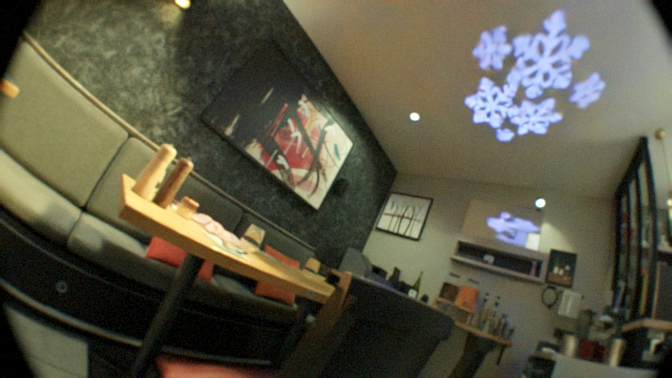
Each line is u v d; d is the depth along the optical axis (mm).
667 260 1145
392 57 1831
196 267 807
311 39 2013
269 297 1622
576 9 864
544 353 1146
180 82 1320
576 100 1310
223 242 657
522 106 1618
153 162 602
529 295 1865
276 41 1722
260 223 1734
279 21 1750
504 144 2042
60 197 792
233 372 547
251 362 1367
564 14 933
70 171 833
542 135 1727
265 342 1442
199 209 1384
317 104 2144
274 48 1733
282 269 998
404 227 2911
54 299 596
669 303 641
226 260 584
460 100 1884
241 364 1366
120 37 992
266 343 1449
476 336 611
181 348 1045
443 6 1293
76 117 819
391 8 1463
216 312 1159
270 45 1704
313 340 259
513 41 1254
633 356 676
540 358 1295
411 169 3217
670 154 1005
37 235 542
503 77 1508
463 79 1698
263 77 1712
